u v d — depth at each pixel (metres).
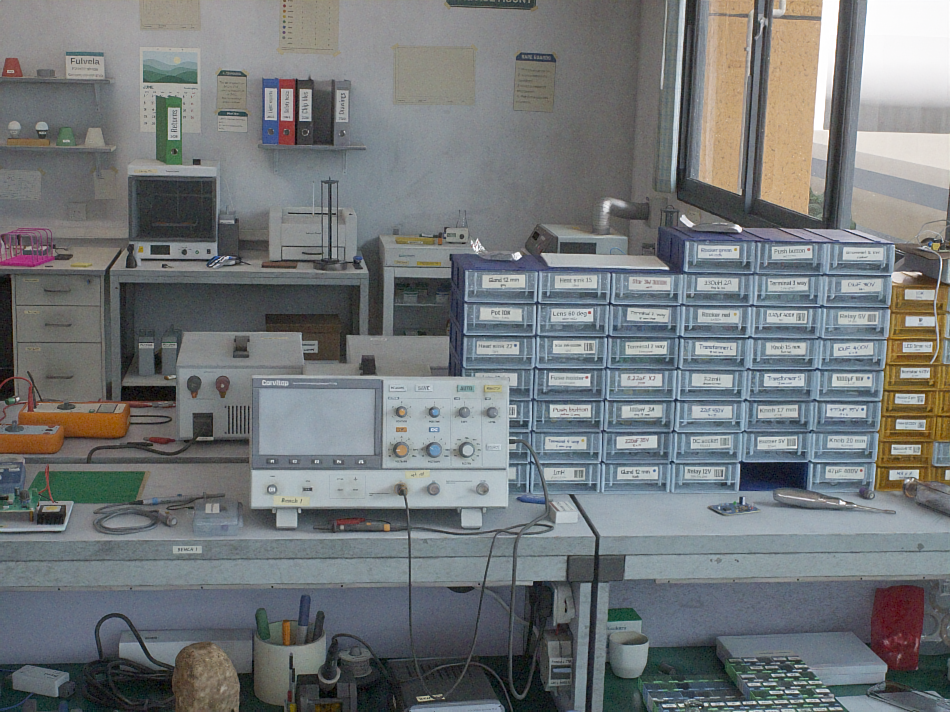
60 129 7.462
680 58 6.868
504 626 2.624
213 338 2.823
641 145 7.813
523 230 8.005
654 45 7.553
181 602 2.542
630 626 2.588
